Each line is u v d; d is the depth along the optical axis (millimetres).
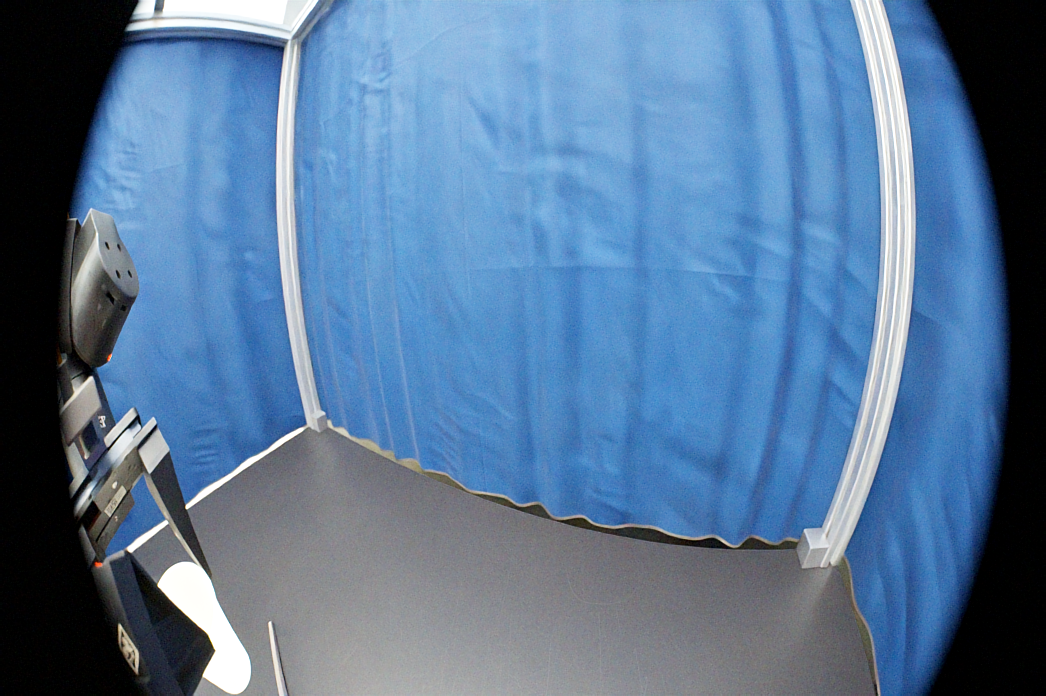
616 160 313
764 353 290
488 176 382
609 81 291
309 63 477
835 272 225
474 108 365
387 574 351
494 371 450
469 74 353
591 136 321
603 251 345
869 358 210
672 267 326
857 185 187
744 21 204
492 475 498
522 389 436
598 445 404
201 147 318
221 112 341
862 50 121
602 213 335
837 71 160
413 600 322
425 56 367
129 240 169
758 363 298
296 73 491
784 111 211
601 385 383
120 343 166
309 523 406
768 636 212
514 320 412
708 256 298
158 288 269
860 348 222
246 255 503
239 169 438
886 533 150
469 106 365
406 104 404
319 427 678
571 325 382
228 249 445
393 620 291
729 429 329
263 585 269
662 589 319
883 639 93
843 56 146
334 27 427
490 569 375
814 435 272
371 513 454
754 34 203
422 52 369
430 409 529
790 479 298
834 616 179
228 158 397
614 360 369
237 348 493
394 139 423
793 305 263
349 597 305
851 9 107
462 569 373
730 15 208
